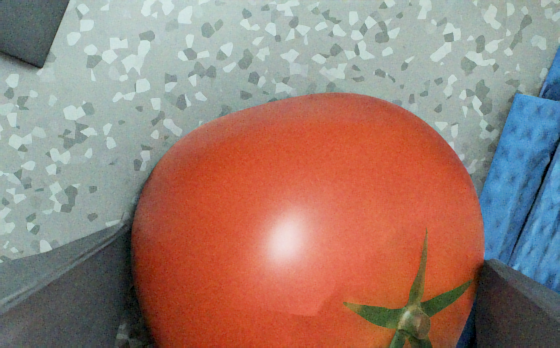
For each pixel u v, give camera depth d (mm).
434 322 130
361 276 114
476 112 174
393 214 117
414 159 122
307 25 159
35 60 139
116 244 128
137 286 128
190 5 152
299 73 162
